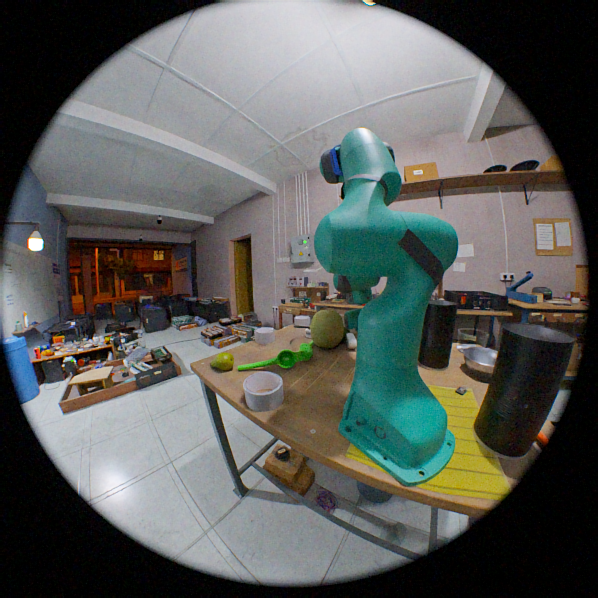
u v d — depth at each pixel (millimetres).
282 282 3349
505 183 1079
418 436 155
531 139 762
